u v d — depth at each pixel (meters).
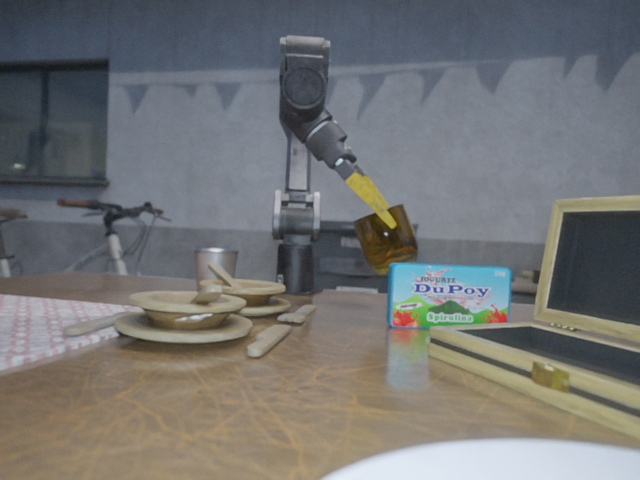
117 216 2.081
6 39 2.964
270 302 0.658
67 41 2.870
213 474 0.223
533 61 2.297
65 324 0.512
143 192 2.769
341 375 0.384
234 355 0.431
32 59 2.925
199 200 2.691
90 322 0.484
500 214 2.335
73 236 2.874
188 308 0.445
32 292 0.755
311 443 0.260
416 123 2.421
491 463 0.197
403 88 2.434
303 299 0.800
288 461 0.239
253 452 0.247
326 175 2.527
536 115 2.296
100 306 0.629
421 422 0.296
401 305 0.592
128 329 0.444
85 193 2.854
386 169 2.456
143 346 0.450
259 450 0.249
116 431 0.265
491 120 2.341
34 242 2.935
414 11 2.419
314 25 2.535
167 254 2.738
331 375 0.383
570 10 2.261
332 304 0.759
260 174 2.609
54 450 0.242
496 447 0.210
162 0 2.730
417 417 0.303
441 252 2.398
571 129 2.263
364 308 0.732
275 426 0.280
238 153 2.636
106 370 0.373
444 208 2.393
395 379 0.380
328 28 2.518
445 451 0.203
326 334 0.535
